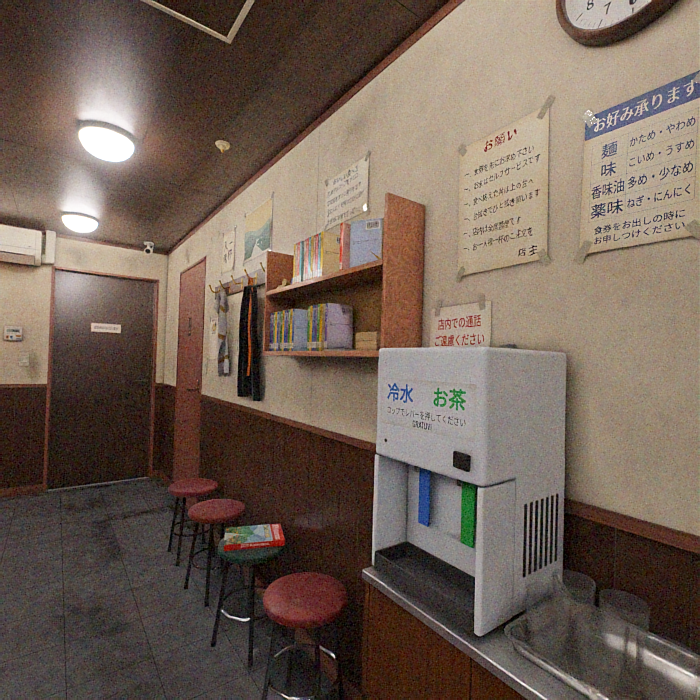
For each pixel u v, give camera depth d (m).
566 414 0.896
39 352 3.620
